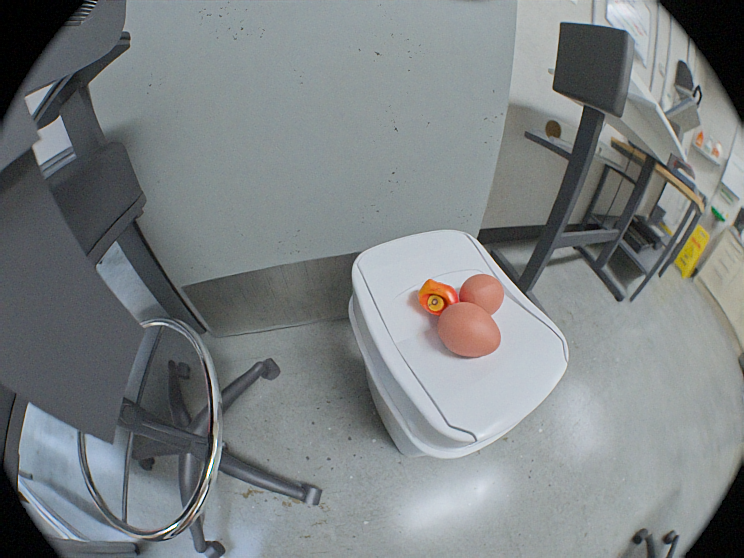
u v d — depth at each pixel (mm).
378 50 278
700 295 850
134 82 164
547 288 919
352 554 347
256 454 520
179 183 364
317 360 728
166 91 216
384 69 310
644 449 354
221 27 170
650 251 853
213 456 246
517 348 261
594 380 607
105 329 79
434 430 211
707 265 722
